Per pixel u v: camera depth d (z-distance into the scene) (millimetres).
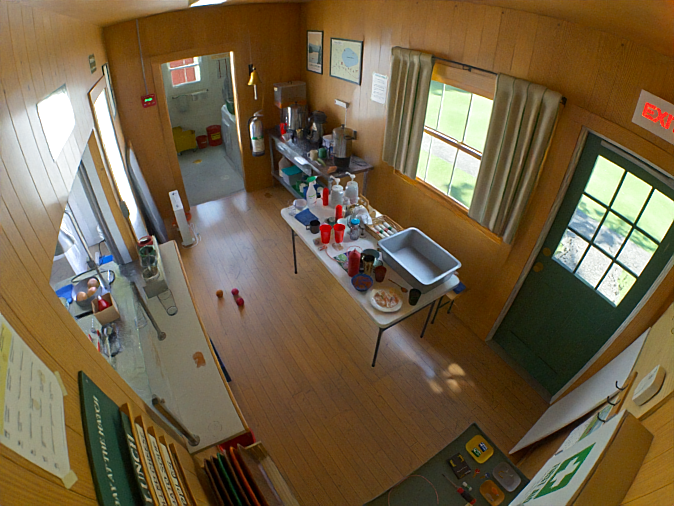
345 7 2731
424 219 2986
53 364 453
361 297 2166
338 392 2390
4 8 332
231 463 1209
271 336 2760
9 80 431
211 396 1388
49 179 690
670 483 312
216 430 1263
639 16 535
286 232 3897
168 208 4010
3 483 175
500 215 2143
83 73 1307
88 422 473
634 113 1149
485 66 1856
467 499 1101
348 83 3197
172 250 2173
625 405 891
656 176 1195
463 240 2647
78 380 534
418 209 3010
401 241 2521
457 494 1142
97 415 528
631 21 639
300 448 2030
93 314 1672
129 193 2731
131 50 2621
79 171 1523
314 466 1935
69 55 1006
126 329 1623
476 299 2728
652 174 1216
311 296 3140
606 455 524
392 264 2347
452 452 1298
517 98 1692
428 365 2593
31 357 381
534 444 2001
